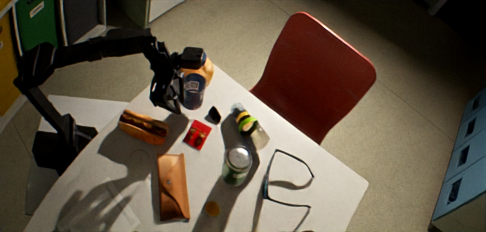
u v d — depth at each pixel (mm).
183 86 723
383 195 1990
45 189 608
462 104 2906
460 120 2767
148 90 798
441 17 3624
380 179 2039
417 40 3071
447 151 2482
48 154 619
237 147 753
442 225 1931
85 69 1333
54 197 513
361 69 1204
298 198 894
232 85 958
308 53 1226
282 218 842
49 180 628
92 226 554
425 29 3269
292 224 848
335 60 1211
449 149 2506
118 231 591
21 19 714
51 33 1035
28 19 775
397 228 1921
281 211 850
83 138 696
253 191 837
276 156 923
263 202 837
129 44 531
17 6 631
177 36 1777
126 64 1505
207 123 857
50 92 1141
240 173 749
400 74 2660
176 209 692
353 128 2132
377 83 2464
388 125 2302
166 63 614
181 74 704
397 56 2768
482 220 1774
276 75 1310
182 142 792
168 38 1735
